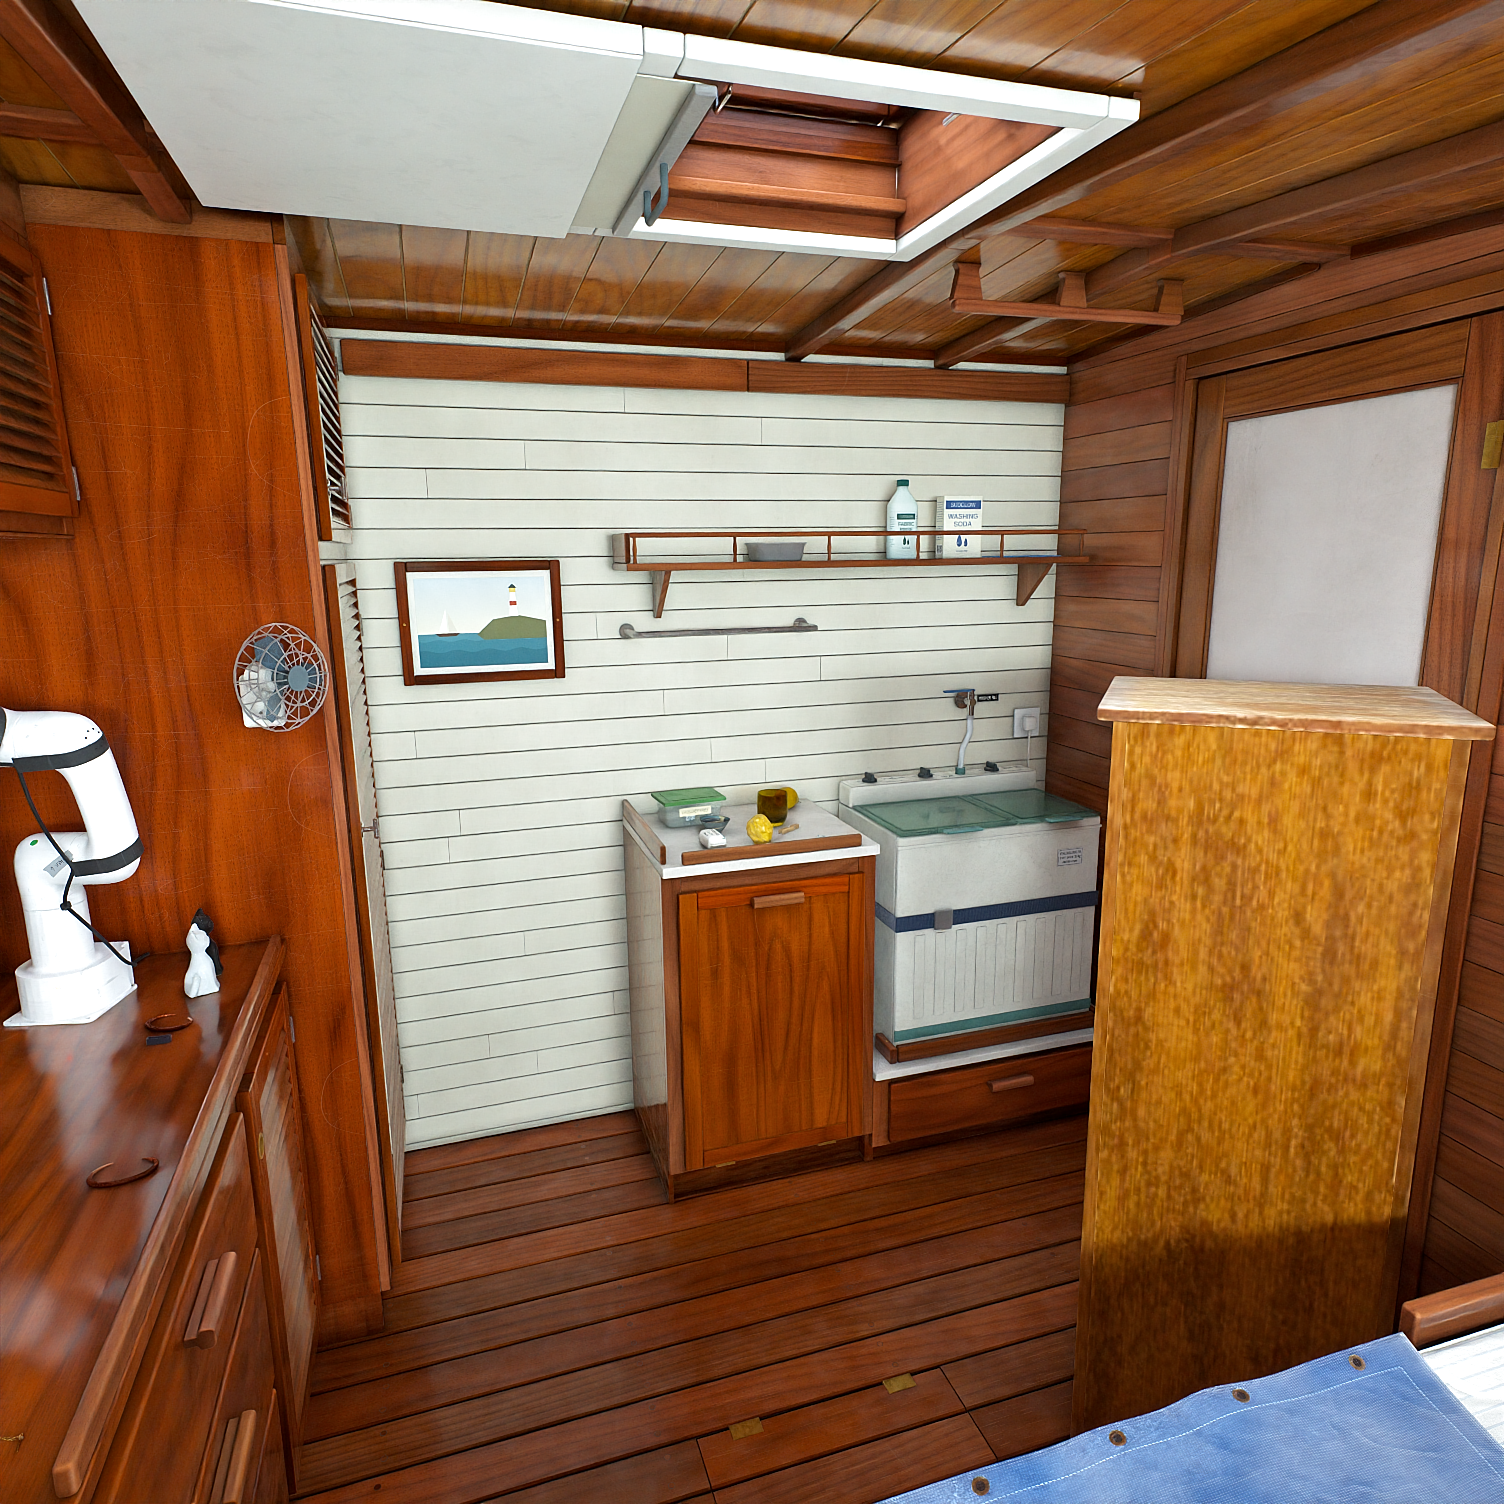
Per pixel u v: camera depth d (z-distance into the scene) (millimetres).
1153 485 2500
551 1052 2708
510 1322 2049
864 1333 2008
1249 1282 1551
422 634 2387
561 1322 2047
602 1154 2610
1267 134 1322
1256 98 1104
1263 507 2197
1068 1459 932
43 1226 1050
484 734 2488
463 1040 2624
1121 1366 1665
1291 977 1440
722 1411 1833
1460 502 1775
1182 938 1491
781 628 2530
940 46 1059
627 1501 1664
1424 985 1374
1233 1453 948
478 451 2358
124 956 1594
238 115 1127
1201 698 1543
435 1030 2595
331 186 1342
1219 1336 1587
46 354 1492
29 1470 773
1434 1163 1912
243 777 1748
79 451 1584
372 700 2390
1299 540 2114
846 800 2725
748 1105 2382
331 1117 1913
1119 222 1760
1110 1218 1622
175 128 1161
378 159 1252
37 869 1471
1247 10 980
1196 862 1462
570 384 2375
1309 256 1947
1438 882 1344
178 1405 1006
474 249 1817
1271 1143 1497
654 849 2264
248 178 1313
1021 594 2857
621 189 1376
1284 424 2129
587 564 2487
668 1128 2346
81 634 1632
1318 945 1418
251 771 1751
